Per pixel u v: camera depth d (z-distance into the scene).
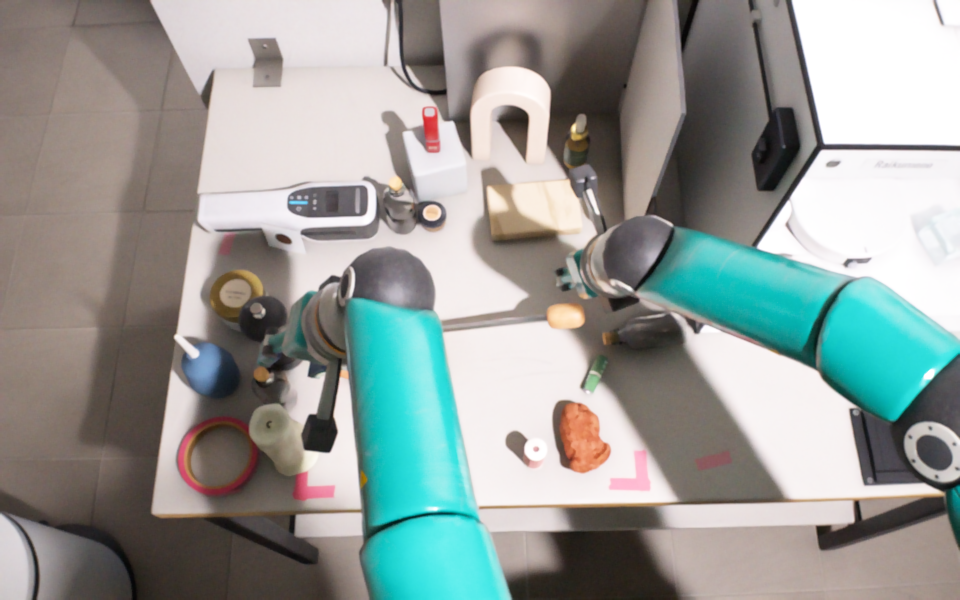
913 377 0.491
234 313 0.946
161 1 1.050
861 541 1.471
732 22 0.838
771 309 0.563
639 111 0.955
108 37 2.153
